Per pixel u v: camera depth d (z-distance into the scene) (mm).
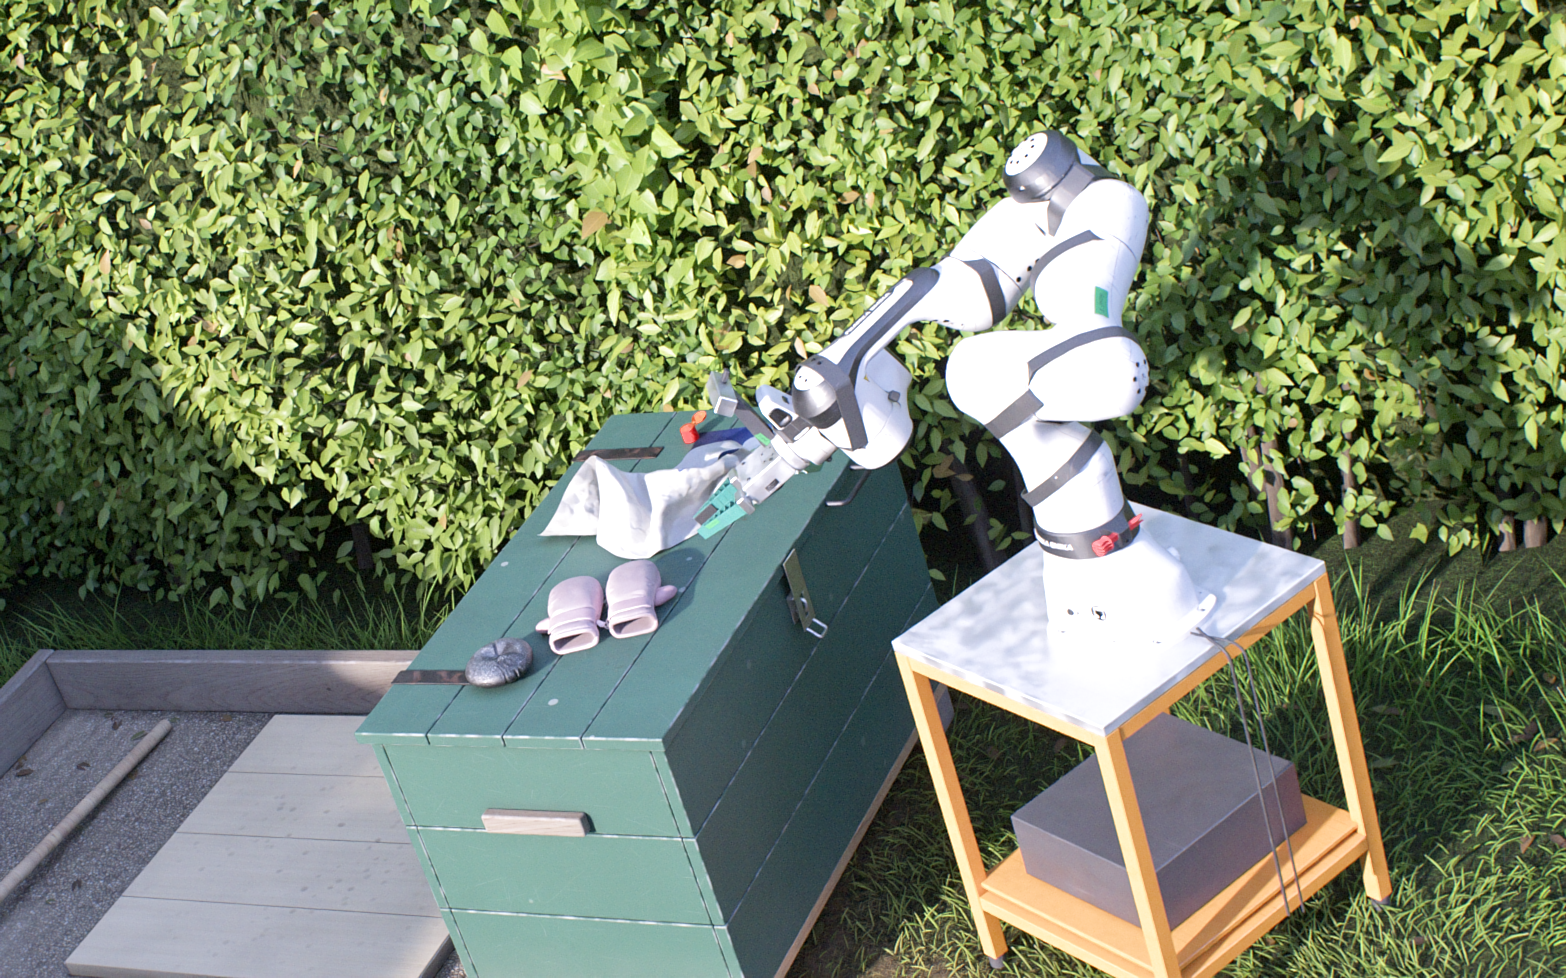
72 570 5643
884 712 4052
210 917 4432
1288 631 4082
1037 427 3284
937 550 4763
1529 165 3633
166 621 5505
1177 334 4250
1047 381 3211
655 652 3647
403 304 4752
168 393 5040
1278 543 4334
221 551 5302
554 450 4810
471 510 4884
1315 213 3838
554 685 3658
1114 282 3286
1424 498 4395
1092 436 3301
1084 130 4087
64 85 5028
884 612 4060
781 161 4258
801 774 3814
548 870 3714
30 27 4869
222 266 4919
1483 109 3743
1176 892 3438
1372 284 3849
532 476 4996
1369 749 3887
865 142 4129
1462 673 3966
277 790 4715
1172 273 4044
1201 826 3455
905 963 3810
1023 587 3511
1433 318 3928
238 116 4881
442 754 3680
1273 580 3339
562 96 4338
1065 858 3542
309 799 4654
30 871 4745
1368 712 3962
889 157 4151
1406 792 3740
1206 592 3348
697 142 4494
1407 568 4250
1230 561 3407
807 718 3834
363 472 5172
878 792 4031
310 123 4534
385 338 4885
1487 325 3971
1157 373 4141
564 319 4713
